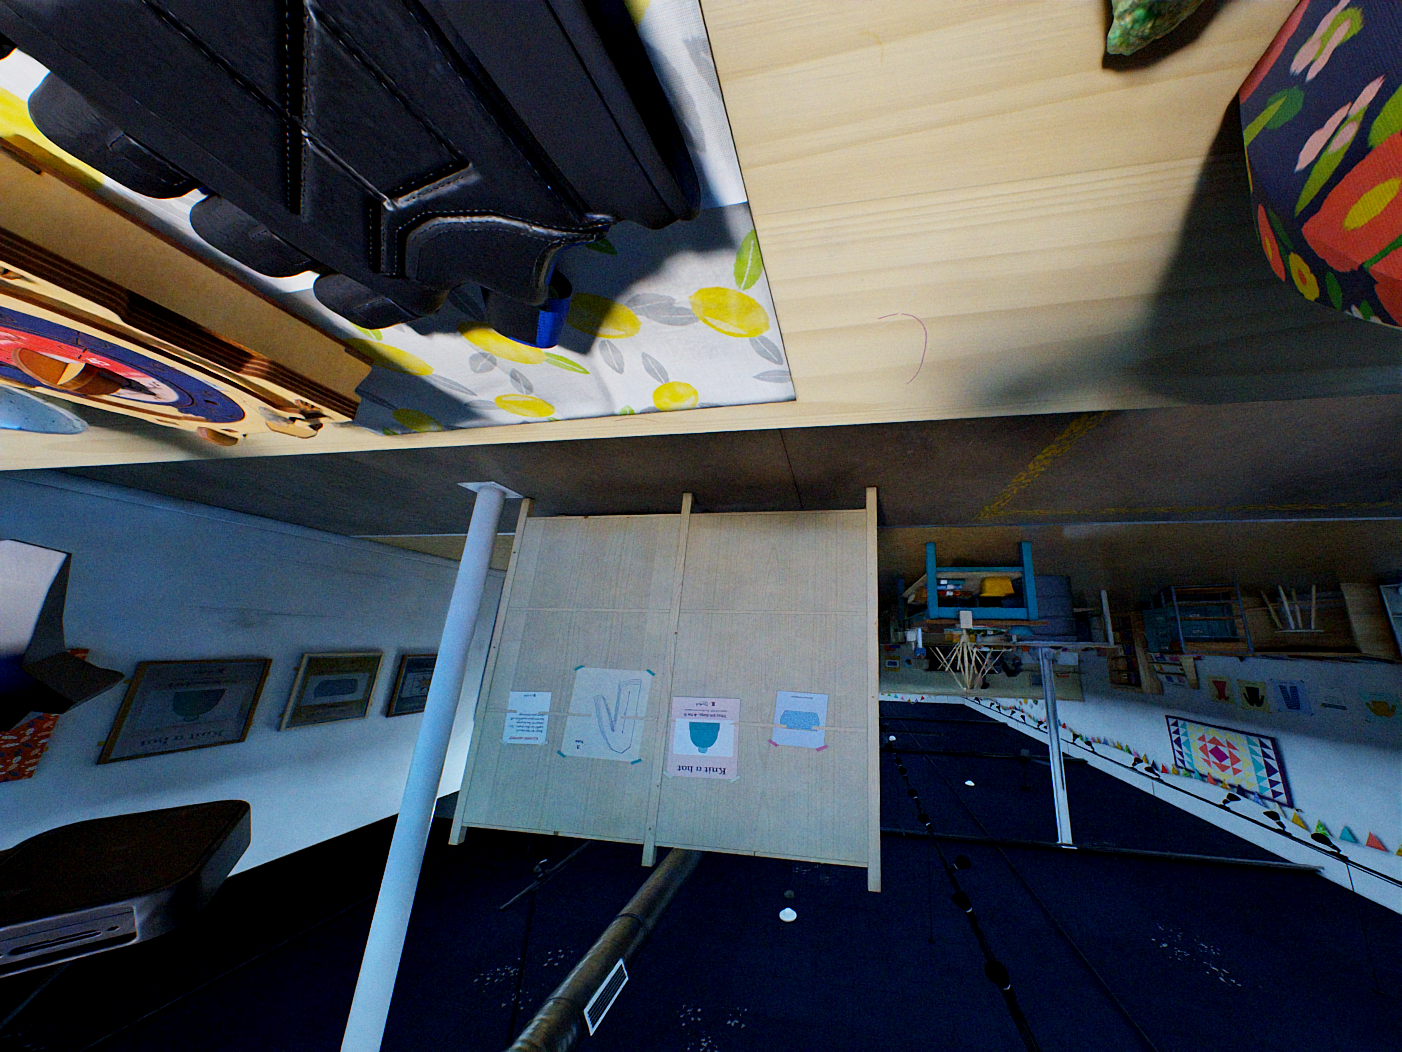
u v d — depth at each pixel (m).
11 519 1.786
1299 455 1.451
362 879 3.936
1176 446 1.409
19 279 0.111
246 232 0.120
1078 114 0.099
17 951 0.112
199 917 3.361
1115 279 0.142
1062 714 9.652
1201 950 3.266
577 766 1.708
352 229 0.108
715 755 1.638
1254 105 0.087
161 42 0.075
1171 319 0.159
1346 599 3.832
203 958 2.942
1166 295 0.148
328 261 0.121
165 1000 2.602
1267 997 2.831
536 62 0.078
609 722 1.732
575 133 0.089
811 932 3.361
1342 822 4.243
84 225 0.117
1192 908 3.803
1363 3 0.067
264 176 0.096
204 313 0.138
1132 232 0.126
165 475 1.903
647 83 0.093
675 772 1.644
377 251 0.117
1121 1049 2.434
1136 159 0.107
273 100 0.084
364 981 1.462
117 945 0.121
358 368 0.181
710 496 2.002
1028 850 4.830
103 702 2.013
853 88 0.095
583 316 0.163
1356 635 3.754
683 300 0.154
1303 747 4.608
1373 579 3.679
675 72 0.093
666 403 0.221
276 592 2.624
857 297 0.152
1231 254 0.132
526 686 1.829
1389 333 0.163
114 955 2.949
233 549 2.437
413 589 3.461
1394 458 1.456
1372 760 4.008
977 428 1.326
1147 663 6.759
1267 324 0.160
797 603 1.745
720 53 0.090
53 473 1.873
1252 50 0.088
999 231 0.127
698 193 0.111
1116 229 0.125
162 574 2.184
